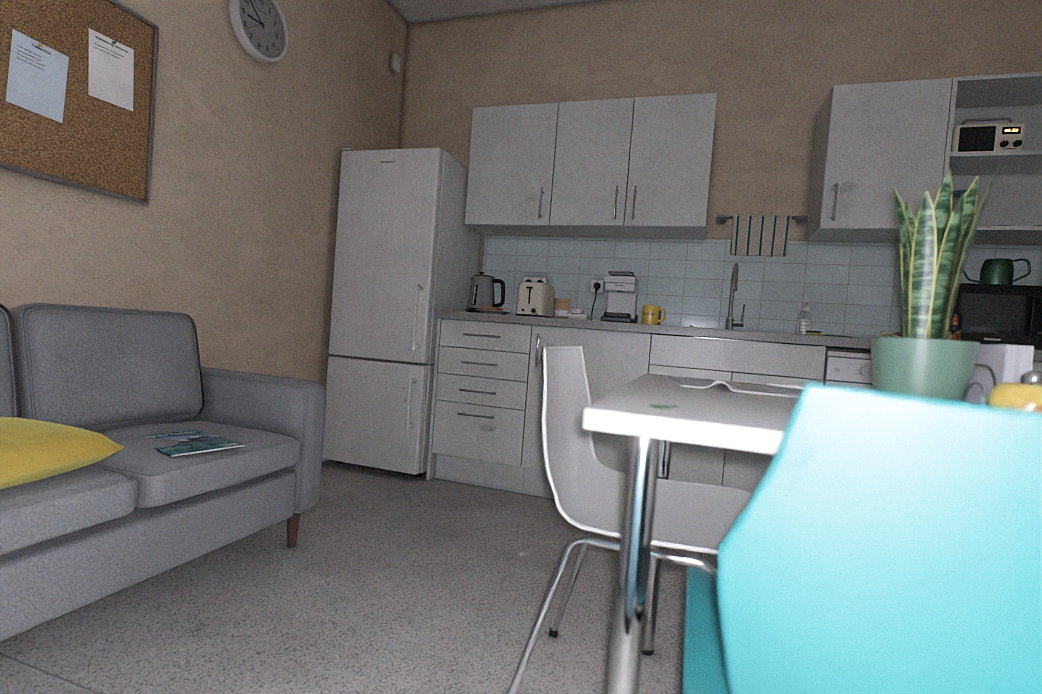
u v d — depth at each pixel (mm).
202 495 1520
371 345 2892
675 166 2707
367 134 3228
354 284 2923
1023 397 646
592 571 1909
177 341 1847
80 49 1724
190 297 2189
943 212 875
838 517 400
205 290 2253
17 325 1442
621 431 637
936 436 363
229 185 2323
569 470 1274
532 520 2383
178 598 1524
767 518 427
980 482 356
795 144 2833
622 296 2804
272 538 1980
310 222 2822
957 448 358
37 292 1679
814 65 2802
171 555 1401
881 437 379
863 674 402
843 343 2225
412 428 2817
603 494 1292
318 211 2874
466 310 2997
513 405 2723
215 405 1944
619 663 691
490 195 3021
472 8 3321
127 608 1455
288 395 1847
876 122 2432
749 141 2903
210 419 1952
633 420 633
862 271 2734
